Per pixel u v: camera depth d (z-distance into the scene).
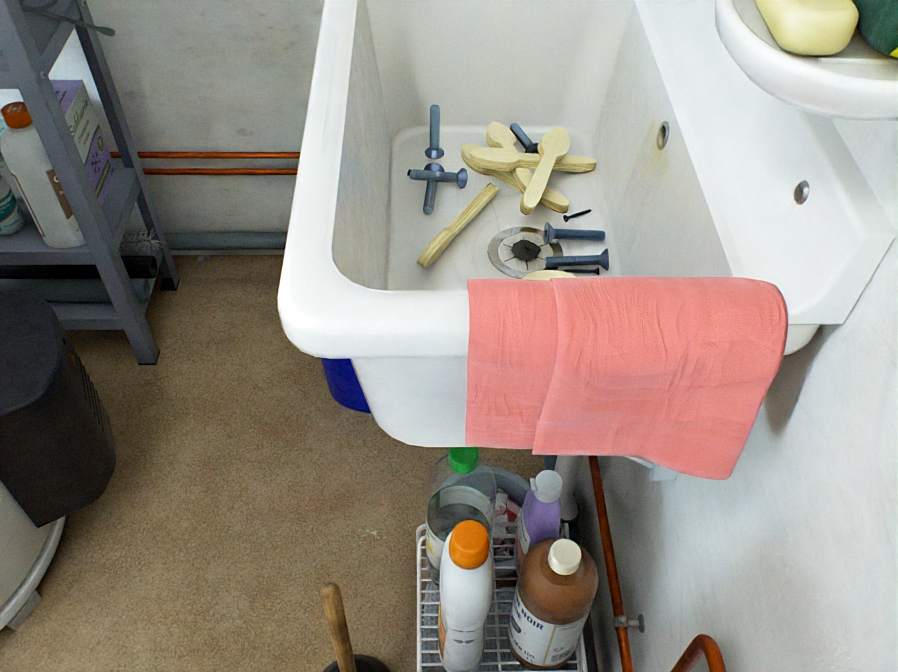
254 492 1.474
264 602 1.339
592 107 0.967
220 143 1.643
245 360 1.676
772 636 0.636
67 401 1.169
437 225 0.883
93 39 1.355
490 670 1.217
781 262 0.537
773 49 0.400
